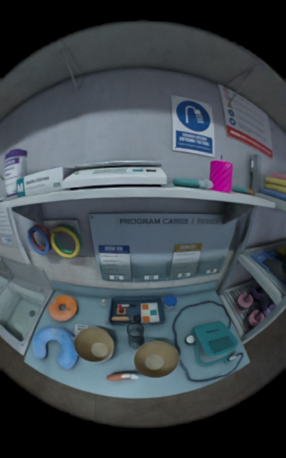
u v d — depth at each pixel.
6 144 0.313
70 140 0.390
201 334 0.399
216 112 0.352
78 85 0.269
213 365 0.244
